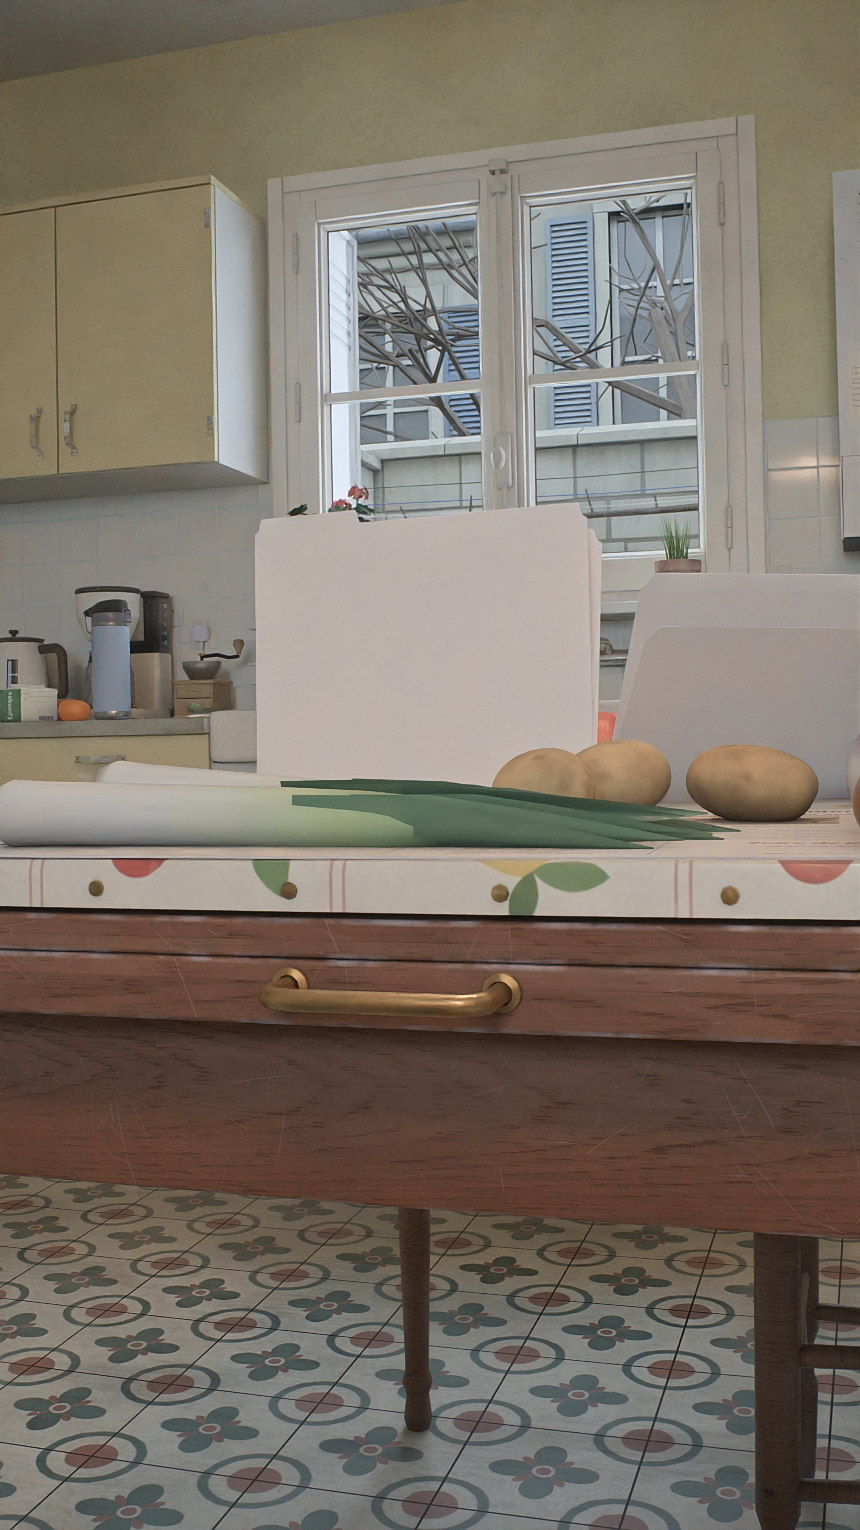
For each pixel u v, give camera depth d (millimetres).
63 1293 2161
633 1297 2109
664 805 1111
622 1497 1541
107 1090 761
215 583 3658
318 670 1232
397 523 1198
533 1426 1712
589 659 1129
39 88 3781
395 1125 715
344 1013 609
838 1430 1679
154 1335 2001
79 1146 766
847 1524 1472
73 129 3753
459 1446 1665
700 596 1017
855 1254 2260
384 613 1204
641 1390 1801
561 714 1140
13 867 696
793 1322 1146
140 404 3366
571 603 1133
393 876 641
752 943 597
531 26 3402
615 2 3343
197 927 668
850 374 2980
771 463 3263
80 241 3405
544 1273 2215
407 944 639
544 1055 693
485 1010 597
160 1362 1911
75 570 3771
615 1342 1950
